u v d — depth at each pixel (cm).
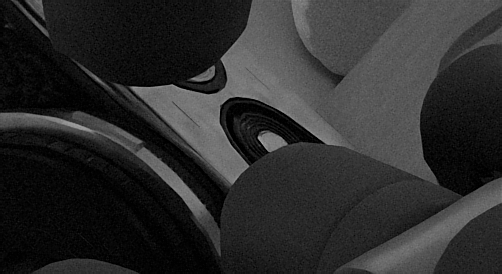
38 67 18.9
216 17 15.8
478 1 32.9
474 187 17.0
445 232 13.5
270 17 42.0
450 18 33.7
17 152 17.3
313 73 40.9
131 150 17.3
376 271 13.1
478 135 16.3
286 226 14.8
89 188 16.9
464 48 32.3
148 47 15.8
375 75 35.9
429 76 33.1
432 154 17.2
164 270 16.8
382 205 14.2
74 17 15.7
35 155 17.3
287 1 43.6
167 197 17.2
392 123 33.6
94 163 17.2
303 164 15.3
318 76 41.0
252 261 15.3
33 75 18.9
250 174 15.7
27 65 18.9
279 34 41.5
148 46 15.7
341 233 14.3
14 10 18.8
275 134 19.6
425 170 30.9
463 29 32.8
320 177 15.0
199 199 17.4
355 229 14.2
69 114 17.8
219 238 17.3
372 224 14.1
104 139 17.3
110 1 15.4
